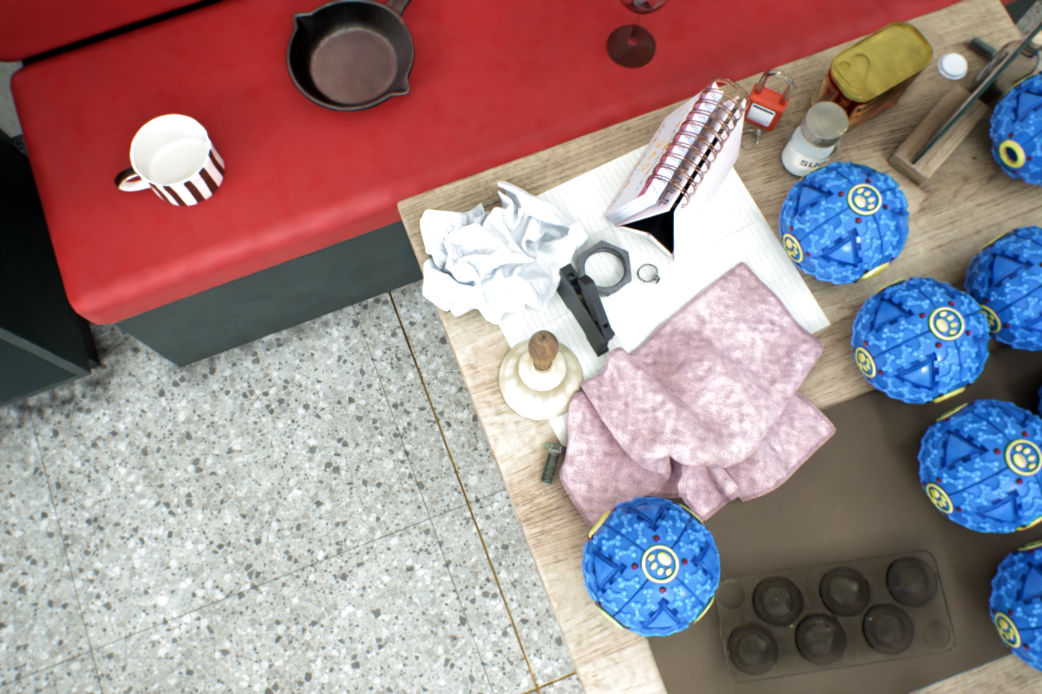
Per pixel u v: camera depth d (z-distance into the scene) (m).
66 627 1.549
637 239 0.941
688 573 0.743
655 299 0.924
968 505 0.784
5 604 1.559
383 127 1.284
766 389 0.878
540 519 0.868
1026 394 0.895
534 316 0.920
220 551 1.581
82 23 1.269
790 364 0.886
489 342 0.913
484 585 1.566
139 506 1.601
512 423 0.892
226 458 1.623
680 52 1.315
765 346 0.900
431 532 1.589
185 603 1.559
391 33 1.304
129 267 1.230
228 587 1.566
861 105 0.906
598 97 1.296
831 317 0.919
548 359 0.772
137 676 1.528
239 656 1.537
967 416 0.798
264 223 1.246
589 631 0.841
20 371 1.564
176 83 1.302
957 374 0.807
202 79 1.304
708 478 0.857
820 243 0.845
